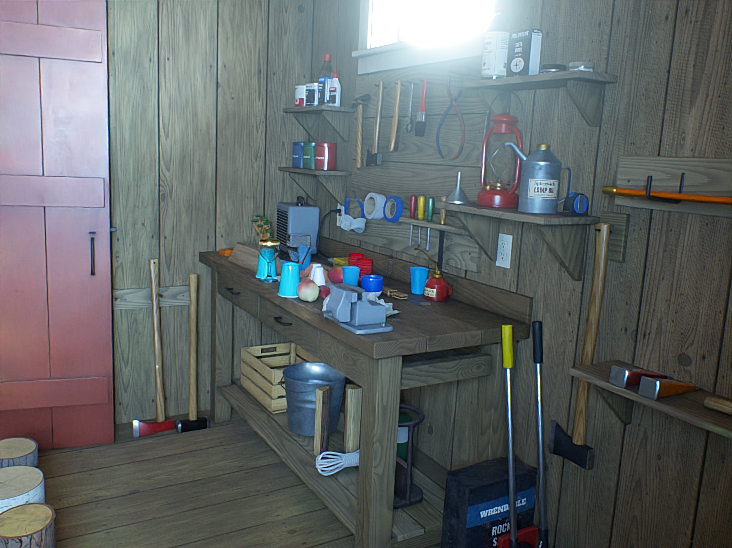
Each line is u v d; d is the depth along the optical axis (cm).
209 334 348.0
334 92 308.0
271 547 235.8
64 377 295.1
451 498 204.3
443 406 263.4
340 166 328.3
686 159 166.4
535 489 212.5
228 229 343.0
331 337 220.9
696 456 170.1
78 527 242.1
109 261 292.2
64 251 285.6
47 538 173.2
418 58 264.3
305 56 347.8
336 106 307.3
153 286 323.2
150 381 336.3
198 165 329.3
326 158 315.1
